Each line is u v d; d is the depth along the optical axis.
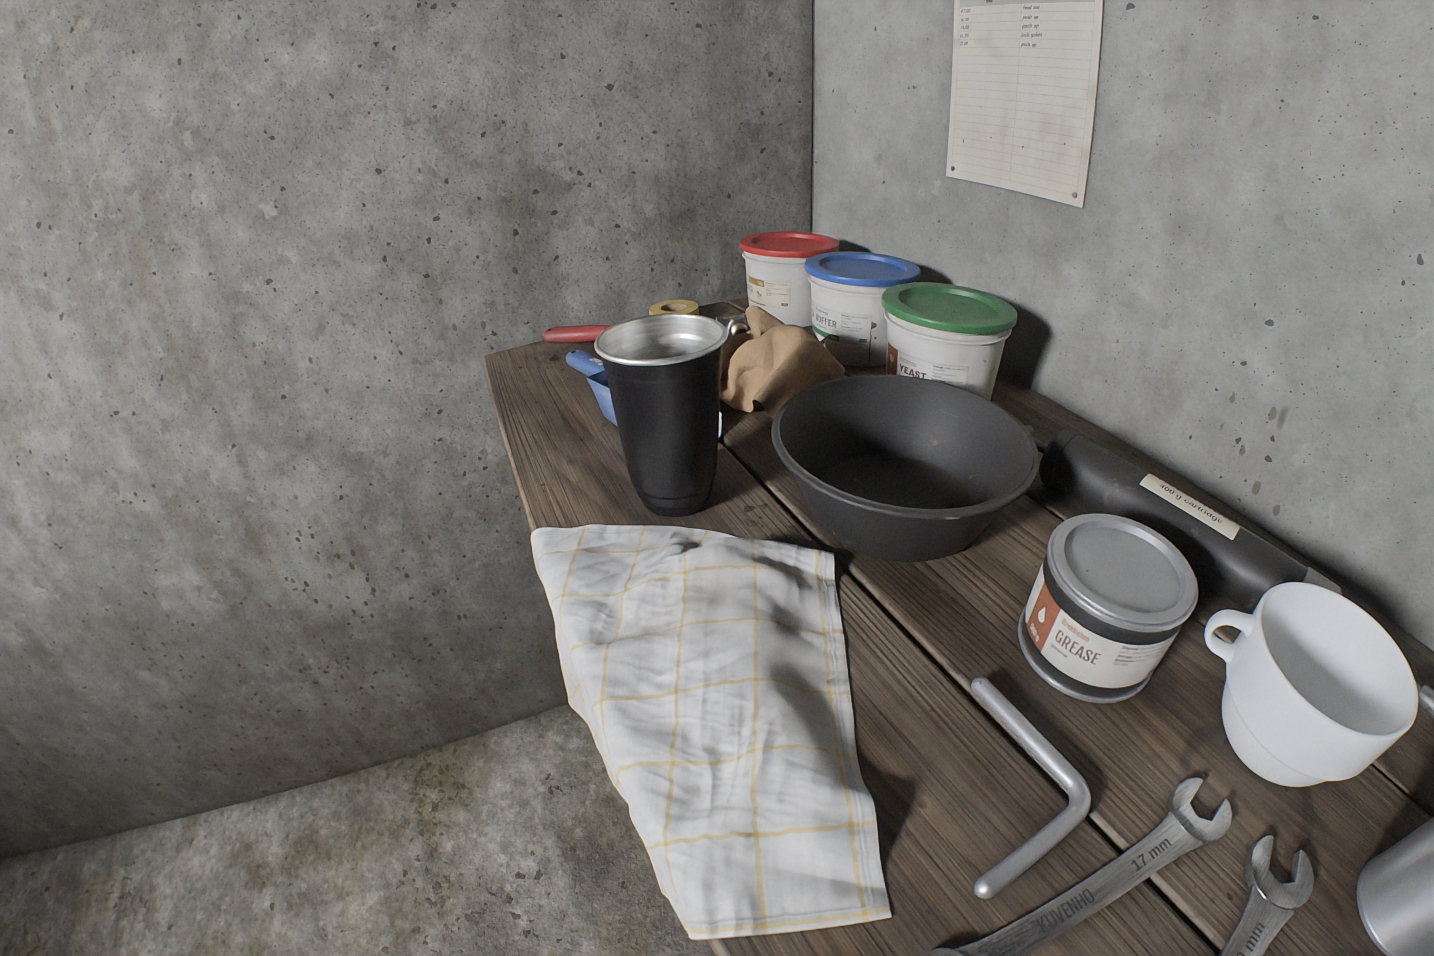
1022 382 0.685
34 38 0.276
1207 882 0.203
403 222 0.670
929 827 0.258
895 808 0.269
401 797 1.029
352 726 1.004
